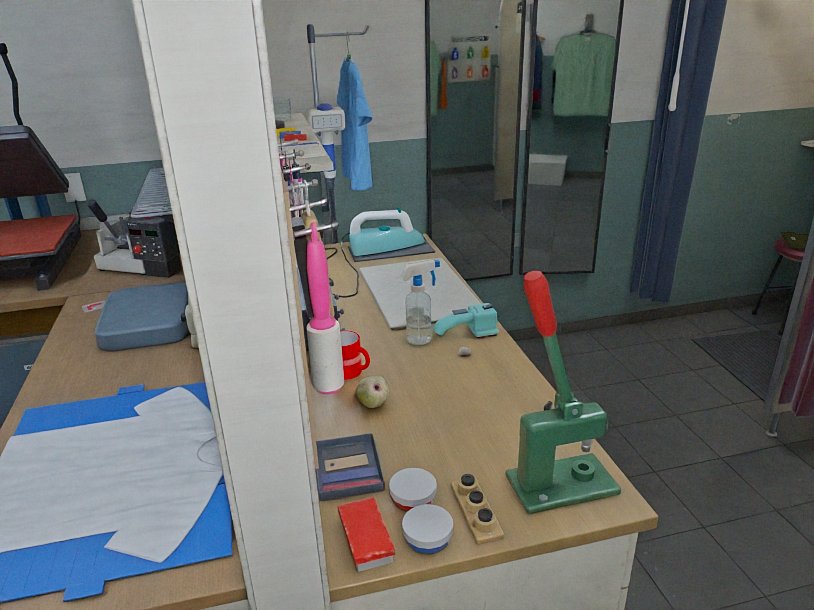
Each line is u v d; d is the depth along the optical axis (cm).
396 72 273.3
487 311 172.7
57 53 240.3
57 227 228.8
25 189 227.8
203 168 68.4
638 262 334.7
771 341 338.9
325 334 91.3
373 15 261.6
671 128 295.1
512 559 109.9
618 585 120.9
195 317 75.3
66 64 242.5
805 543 219.1
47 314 231.6
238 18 63.2
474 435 136.5
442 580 108.4
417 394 150.7
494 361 162.9
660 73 302.8
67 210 264.6
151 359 172.2
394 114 280.7
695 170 330.2
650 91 305.5
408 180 295.0
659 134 305.9
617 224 332.6
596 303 350.8
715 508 234.9
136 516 119.1
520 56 281.5
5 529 117.0
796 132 335.5
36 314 231.9
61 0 233.6
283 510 90.7
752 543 219.9
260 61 65.4
